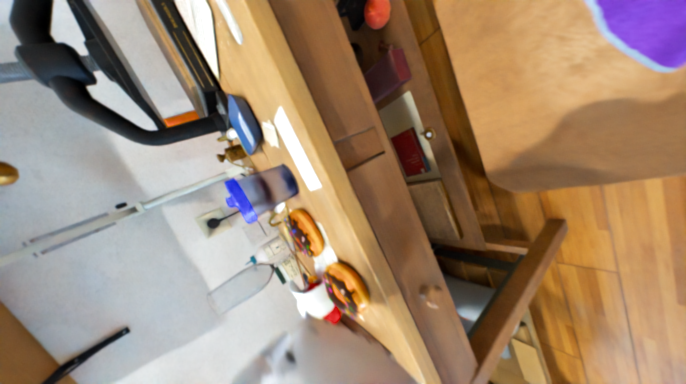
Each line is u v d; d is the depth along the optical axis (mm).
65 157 560
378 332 383
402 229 346
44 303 532
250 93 321
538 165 352
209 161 722
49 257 539
